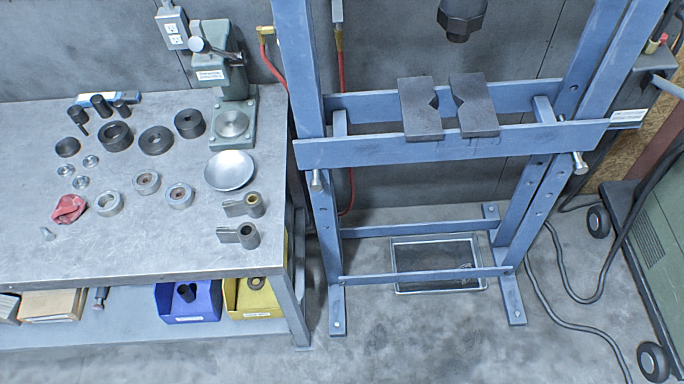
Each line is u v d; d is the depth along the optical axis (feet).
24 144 5.242
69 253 4.462
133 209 4.693
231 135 4.944
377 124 6.229
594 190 7.738
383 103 4.736
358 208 7.901
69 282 4.372
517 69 5.551
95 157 5.024
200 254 4.381
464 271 6.554
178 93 5.545
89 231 4.582
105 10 4.699
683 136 5.912
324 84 5.618
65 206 4.706
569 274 7.124
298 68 3.694
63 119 5.418
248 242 4.253
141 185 4.758
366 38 5.103
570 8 4.900
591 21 3.964
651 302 6.172
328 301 6.970
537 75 5.661
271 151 4.998
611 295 6.915
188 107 5.413
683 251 5.547
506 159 6.998
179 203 4.583
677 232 5.629
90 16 4.747
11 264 4.432
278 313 6.116
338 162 4.598
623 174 7.403
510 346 6.601
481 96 4.428
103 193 4.702
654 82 3.894
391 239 7.467
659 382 5.984
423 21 4.957
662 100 6.077
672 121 6.420
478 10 3.446
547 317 6.791
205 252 4.389
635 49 3.678
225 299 5.941
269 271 4.357
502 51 5.324
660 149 6.918
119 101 5.245
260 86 5.535
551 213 7.704
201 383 6.556
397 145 4.424
